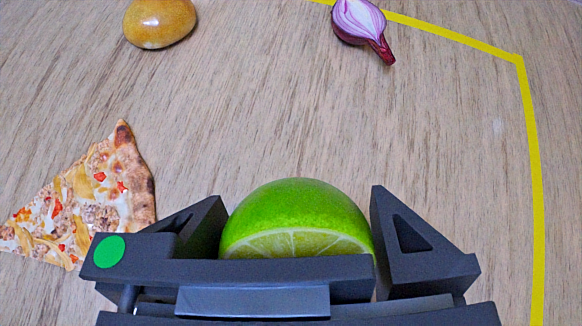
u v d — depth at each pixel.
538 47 0.438
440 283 0.096
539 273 0.298
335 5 0.369
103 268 0.080
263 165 0.322
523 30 0.449
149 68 0.356
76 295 0.258
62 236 0.270
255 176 0.317
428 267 0.097
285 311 0.071
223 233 0.113
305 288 0.075
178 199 0.303
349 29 0.355
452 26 0.426
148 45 0.345
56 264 0.260
